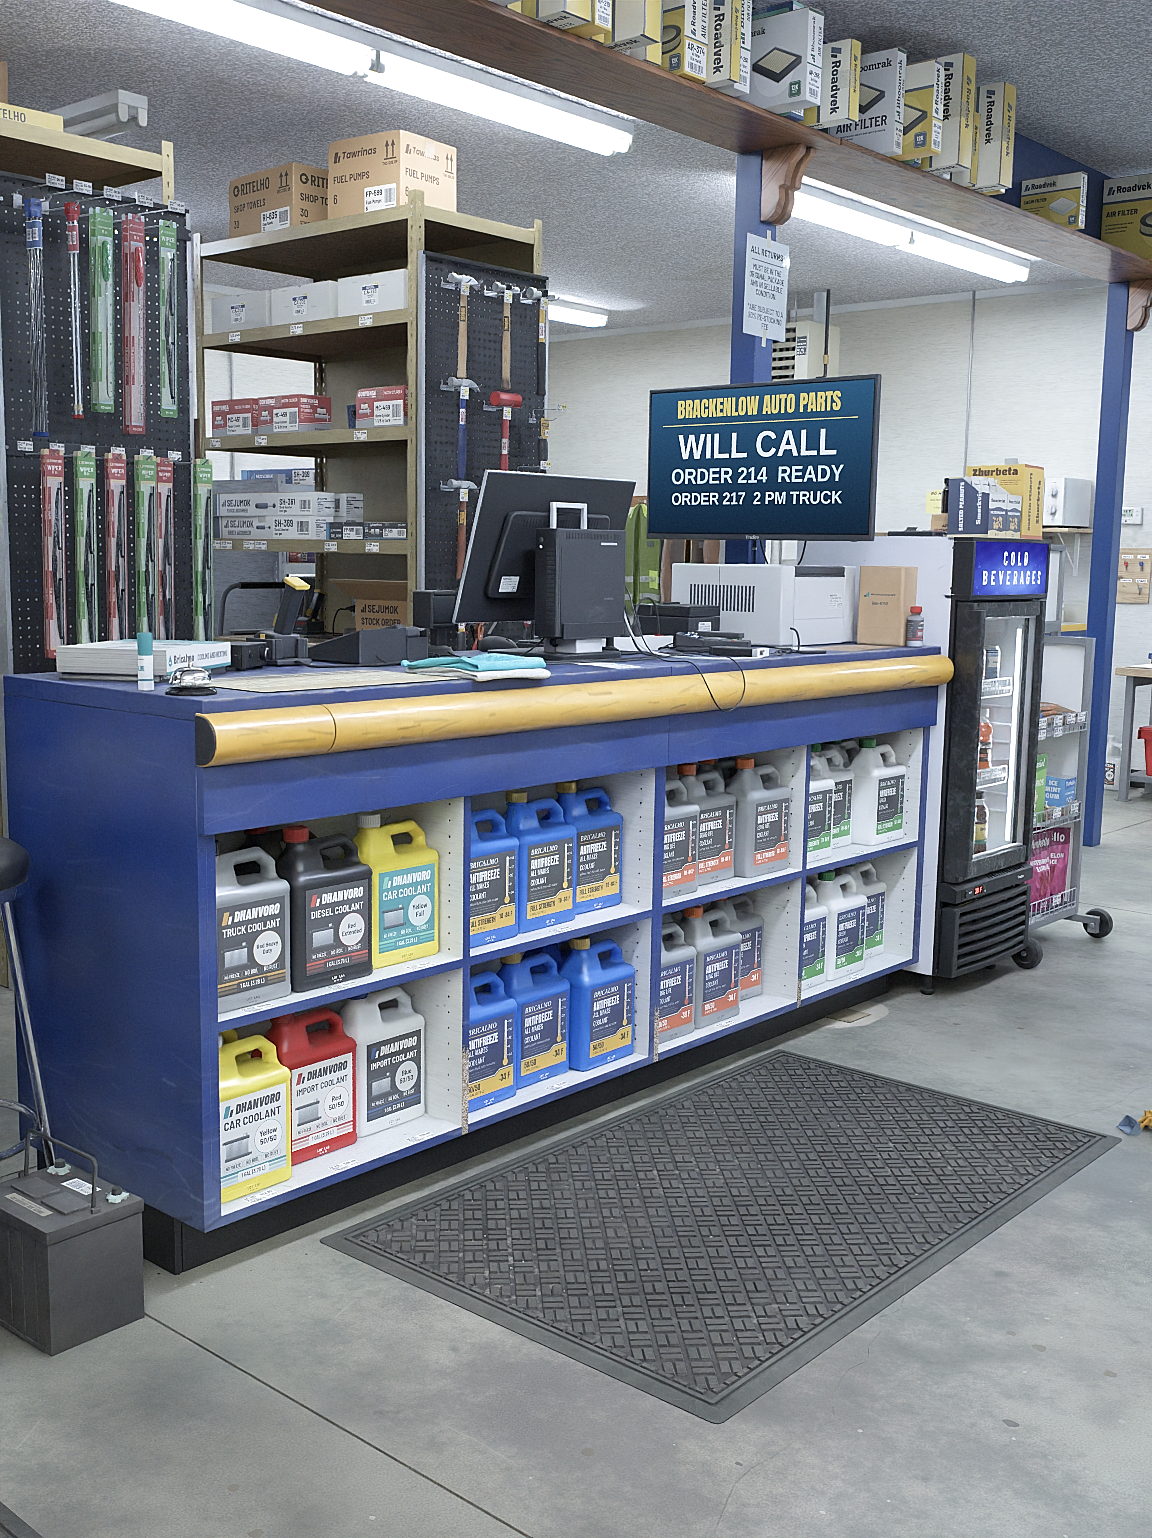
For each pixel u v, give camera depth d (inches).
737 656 146.65
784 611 161.31
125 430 168.36
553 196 265.82
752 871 149.65
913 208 204.73
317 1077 113.08
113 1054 108.13
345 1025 117.76
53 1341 94.88
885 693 161.05
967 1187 122.38
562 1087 129.77
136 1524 78.92
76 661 109.51
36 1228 94.39
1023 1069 151.39
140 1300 99.54
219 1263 107.73
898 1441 87.44
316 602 247.99
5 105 185.94
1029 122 215.87
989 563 168.97
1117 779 334.26
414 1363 94.94
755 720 143.65
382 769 109.36
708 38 153.40
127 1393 91.06
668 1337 98.06
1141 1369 95.65
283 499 222.93
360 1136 117.76
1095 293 335.63
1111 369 258.52
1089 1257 110.87
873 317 371.30
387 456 241.48
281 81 202.55
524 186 258.85
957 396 359.05
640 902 136.95
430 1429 87.86
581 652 137.66
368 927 112.80
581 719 122.99
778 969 157.13
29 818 112.57
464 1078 120.34
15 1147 102.68
